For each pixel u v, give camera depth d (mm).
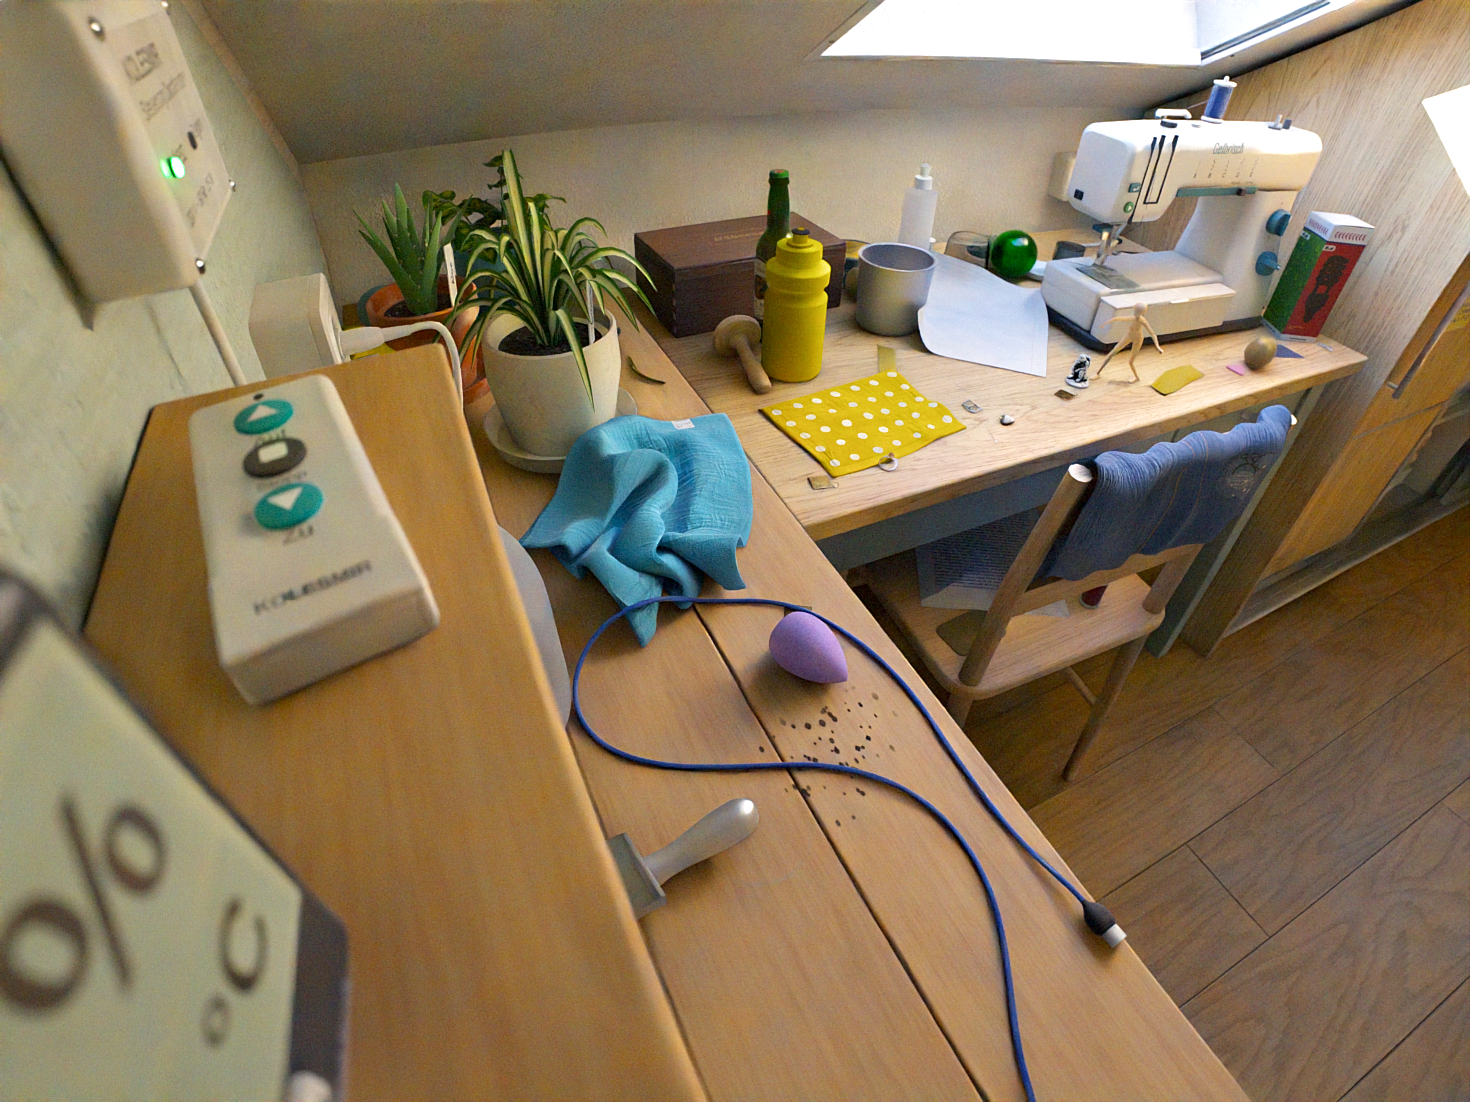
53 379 183
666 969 361
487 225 877
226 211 425
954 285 1161
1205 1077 322
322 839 129
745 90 936
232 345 375
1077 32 1018
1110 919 370
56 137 183
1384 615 1662
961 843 416
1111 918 371
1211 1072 324
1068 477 688
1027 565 777
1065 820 1262
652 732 472
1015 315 1089
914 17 912
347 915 119
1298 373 1004
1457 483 1827
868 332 1022
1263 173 953
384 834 131
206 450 193
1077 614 1037
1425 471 1901
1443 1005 1019
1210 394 939
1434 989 1036
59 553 166
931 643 990
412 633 164
